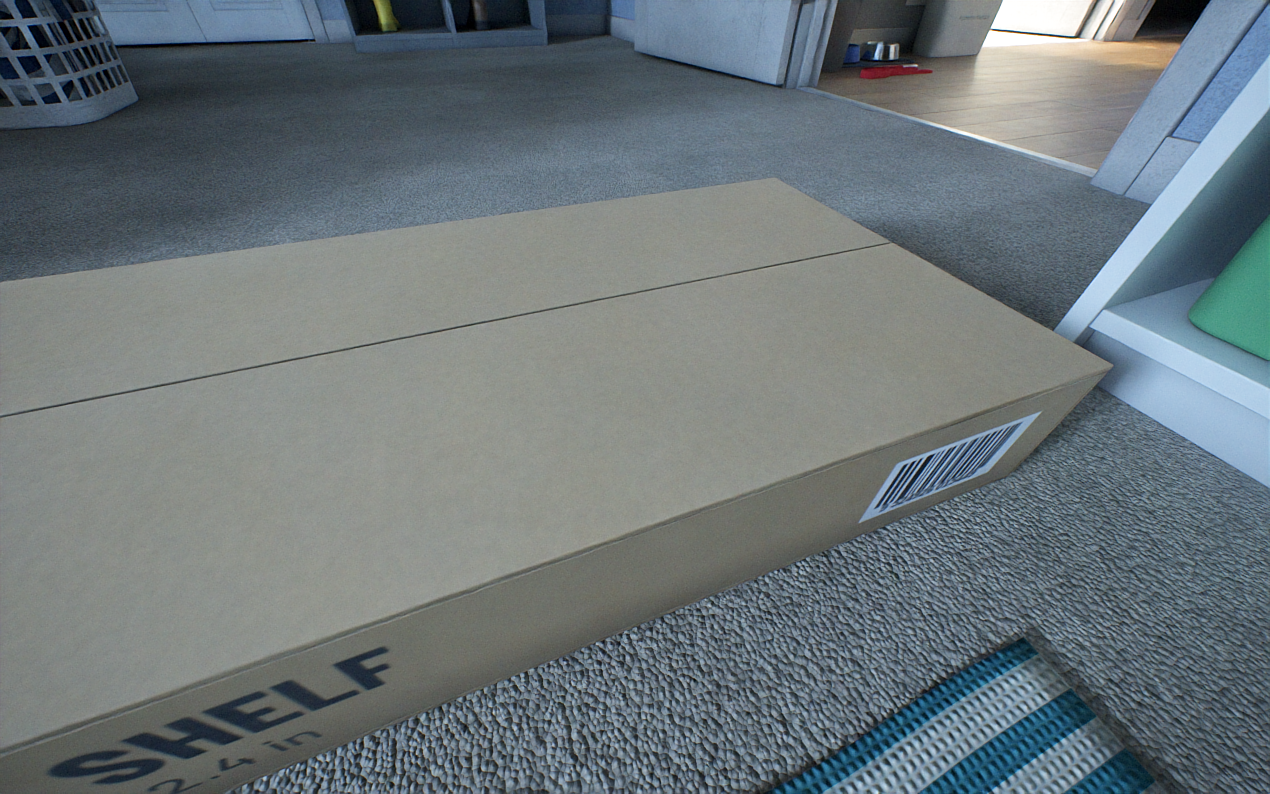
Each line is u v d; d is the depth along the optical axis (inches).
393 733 8.58
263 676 6.06
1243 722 8.76
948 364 10.20
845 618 10.14
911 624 10.05
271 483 7.77
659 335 10.97
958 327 11.27
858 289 12.60
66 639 5.95
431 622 6.72
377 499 7.54
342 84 56.80
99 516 7.29
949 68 68.33
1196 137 26.47
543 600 7.57
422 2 89.29
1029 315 19.14
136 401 9.22
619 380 9.76
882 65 70.15
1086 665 9.47
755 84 57.99
